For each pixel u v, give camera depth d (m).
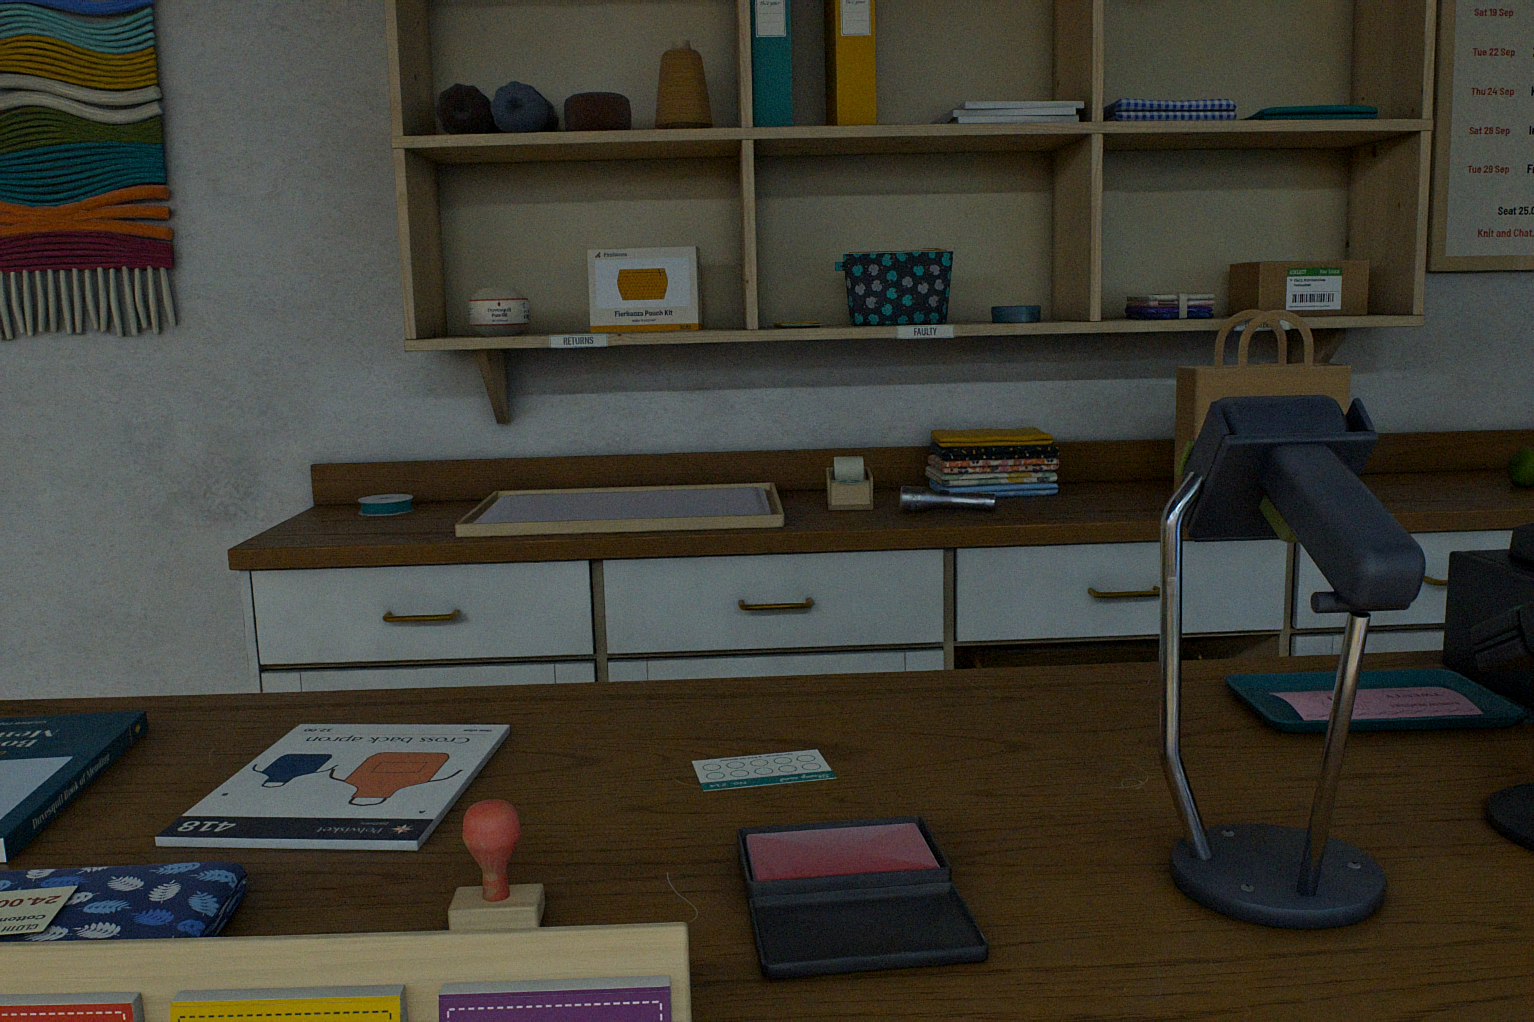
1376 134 2.216
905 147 2.295
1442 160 2.428
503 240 2.396
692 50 2.214
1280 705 0.955
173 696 1.062
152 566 2.479
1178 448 2.198
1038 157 2.409
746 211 2.151
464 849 0.747
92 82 2.307
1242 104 2.407
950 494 2.188
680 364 2.455
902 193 2.410
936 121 2.329
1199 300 2.265
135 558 2.475
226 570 2.486
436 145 2.112
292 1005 0.461
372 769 0.862
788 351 2.459
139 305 2.377
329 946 0.468
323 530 2.168
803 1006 0.570
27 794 0.802
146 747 0.936
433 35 2.331
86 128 2.317
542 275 2.410
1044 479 2.344
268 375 2.428
